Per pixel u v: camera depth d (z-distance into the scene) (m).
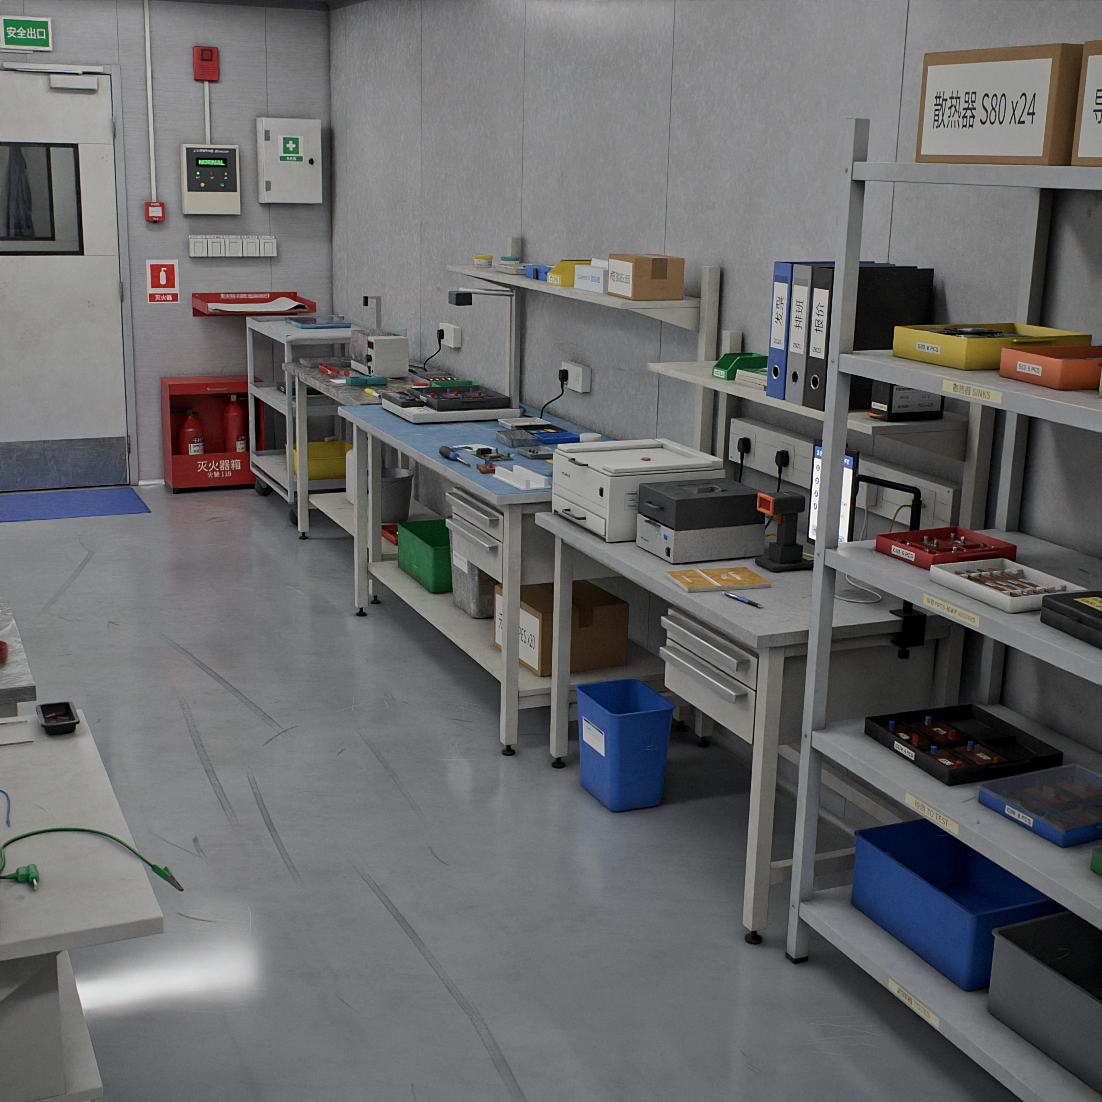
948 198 3.491
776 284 3.619
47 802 1.843
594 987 3.280
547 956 3.403
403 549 5.720
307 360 6.811
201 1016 3.133
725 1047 3.071
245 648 5.448
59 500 7.624
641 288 4.415
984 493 3.423
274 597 6.077
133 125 7.594
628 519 3.976
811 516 3.543
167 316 7.886
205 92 7.677
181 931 3.471
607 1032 3.113
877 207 3.738
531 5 5.523
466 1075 2.955
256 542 6.920
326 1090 2.897
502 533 4.398
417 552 5.570
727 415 4.385
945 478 3.582
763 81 4.159
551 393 5.639
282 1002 3.192
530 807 4.179
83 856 1.705
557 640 4.347
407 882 3.731
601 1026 3.134
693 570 3.686
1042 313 3.241
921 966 3.103
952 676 3.516
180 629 5.644
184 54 7.609
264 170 7.756
